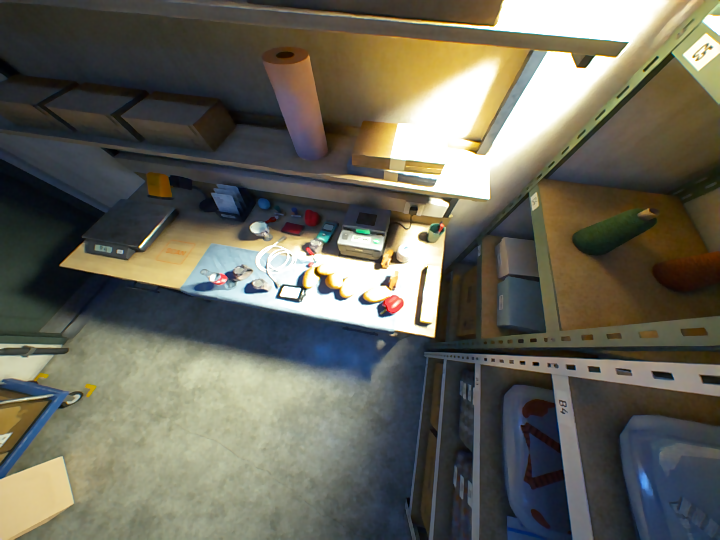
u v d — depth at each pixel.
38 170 1.343
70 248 1.606
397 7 0.278
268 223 1.077
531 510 0.554
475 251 1.283
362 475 1.311
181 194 1.159
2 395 1.278
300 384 1.528
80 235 1.642
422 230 1.069
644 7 0.384
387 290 0.870
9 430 1.195
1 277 1.346
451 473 0.936
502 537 0.595
